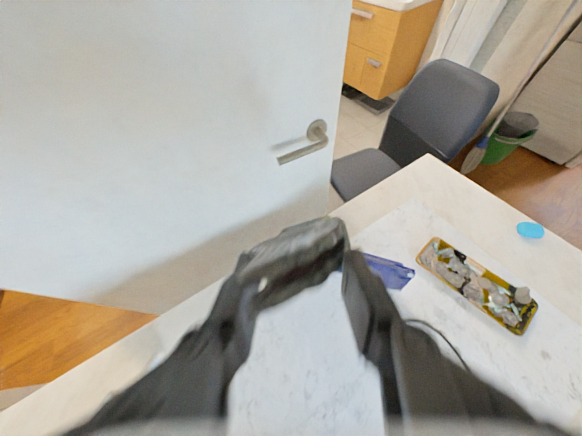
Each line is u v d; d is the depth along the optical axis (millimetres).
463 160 1748
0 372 1214
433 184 582
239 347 76
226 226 602
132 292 664
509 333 390
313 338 413
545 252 461
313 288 75
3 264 395
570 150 1520
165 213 467
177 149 365
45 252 414
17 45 211
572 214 1419
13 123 253
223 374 67
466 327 401
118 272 557
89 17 216
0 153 270
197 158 394
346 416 350
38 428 377
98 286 568
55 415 385
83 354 1226
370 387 367
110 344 1242
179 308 466
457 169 1704
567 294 416
